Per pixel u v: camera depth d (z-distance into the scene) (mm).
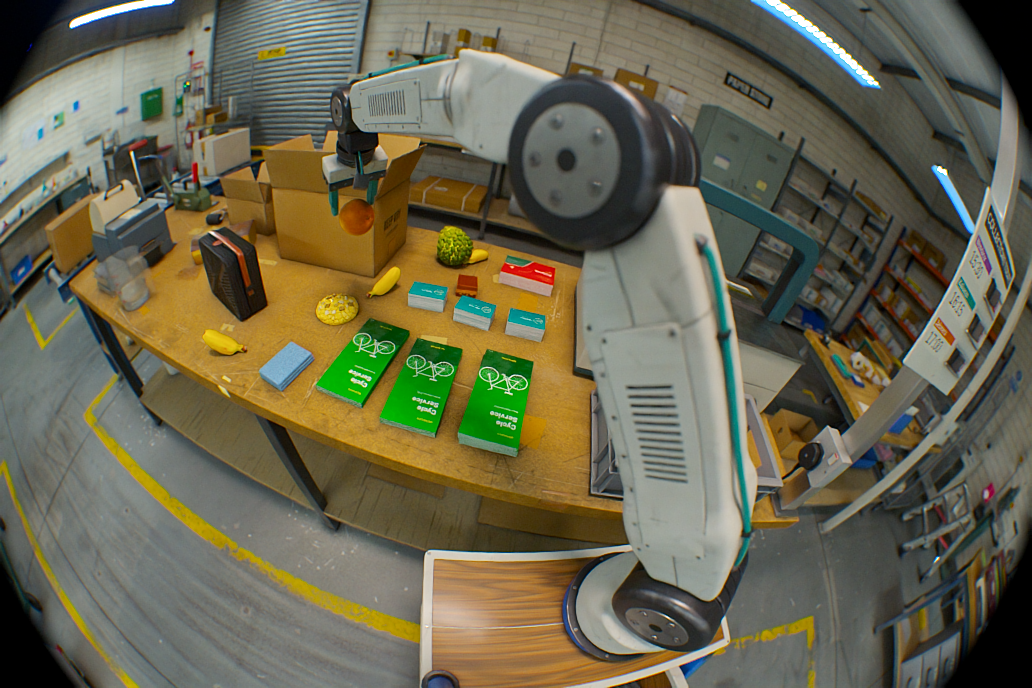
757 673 729
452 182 3263
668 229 170
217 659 499
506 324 817
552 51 2516
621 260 198
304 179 679
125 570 514
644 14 2098
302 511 1095
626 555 406
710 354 179
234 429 1047
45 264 1313
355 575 975
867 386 1114
